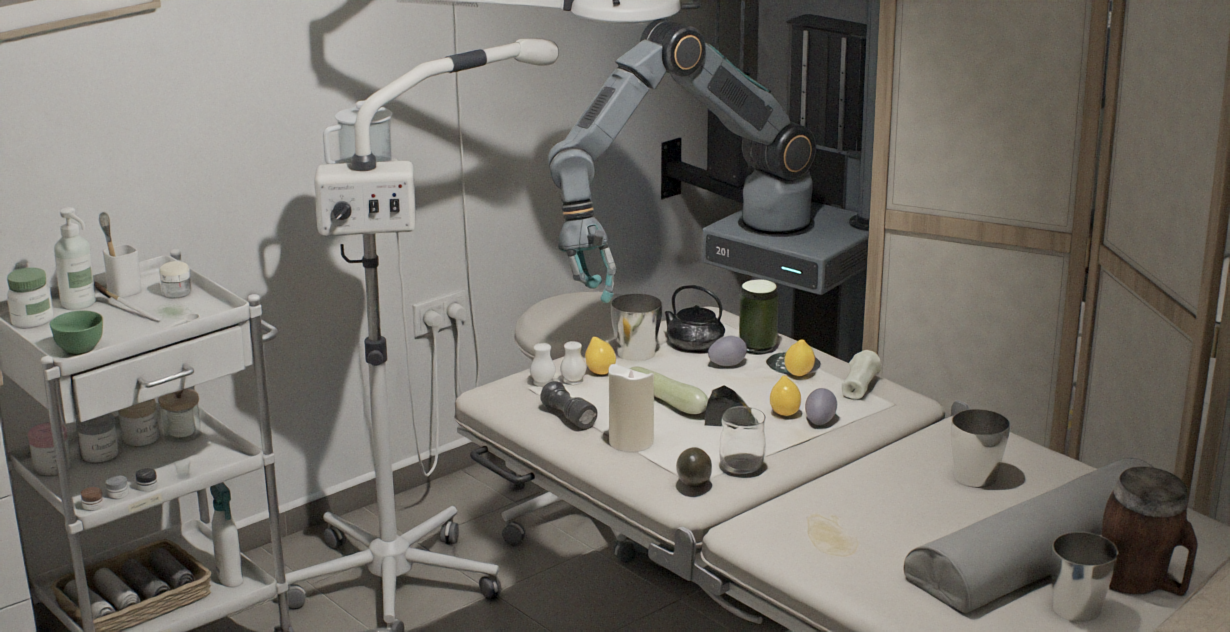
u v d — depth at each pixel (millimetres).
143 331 3421
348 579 4093
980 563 2693
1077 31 3306
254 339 3516
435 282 4359
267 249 4001
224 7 3738
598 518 3239
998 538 2739
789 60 3886
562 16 4370
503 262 4486
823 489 3052
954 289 3594
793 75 3883
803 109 3889
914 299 3634
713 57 3509
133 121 3675
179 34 3685
